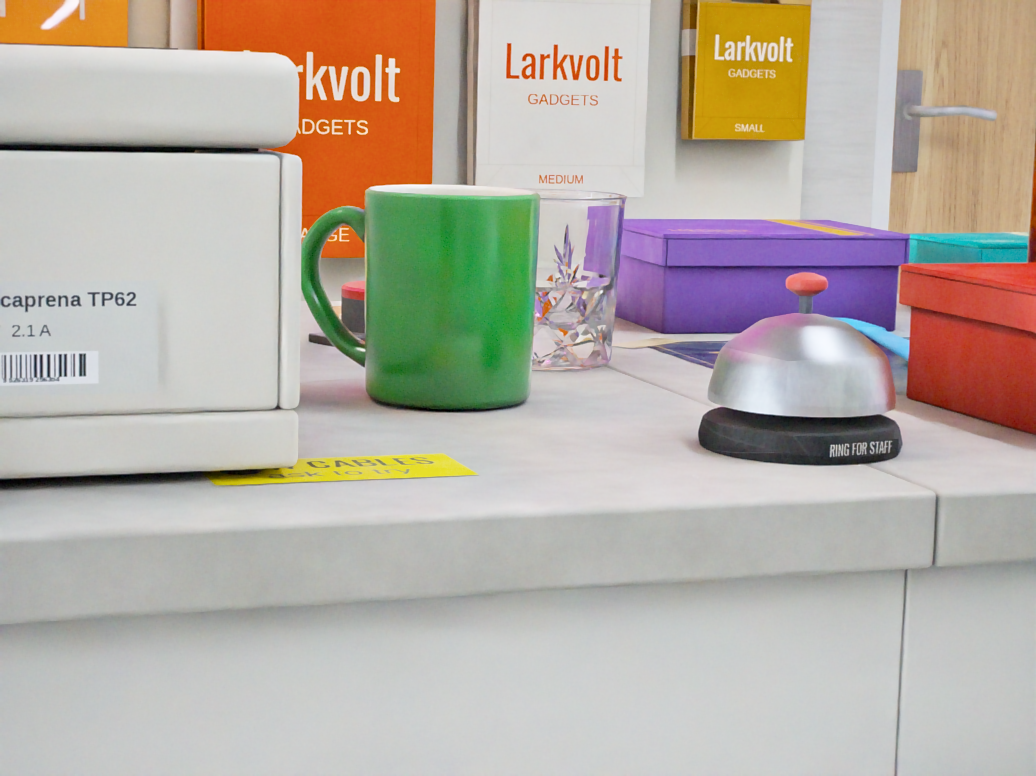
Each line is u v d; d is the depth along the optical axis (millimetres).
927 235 1402
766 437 842
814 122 3048
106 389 752
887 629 819
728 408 885
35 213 735
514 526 739
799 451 838
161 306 754
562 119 2830
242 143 759
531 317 960
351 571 721
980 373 960
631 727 788
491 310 937
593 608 776
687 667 792
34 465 748
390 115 2750
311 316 1279
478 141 2795
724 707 800
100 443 754
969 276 960
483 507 742
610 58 2839
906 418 960
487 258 931
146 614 701
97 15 2474
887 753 827
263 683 738
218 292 760
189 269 756
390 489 768
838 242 1258
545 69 2811
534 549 743
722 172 2987
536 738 776
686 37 2909
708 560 766
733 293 1248
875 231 1288
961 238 1384
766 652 803
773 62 2920
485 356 939
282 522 712
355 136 2739
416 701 758
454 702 763
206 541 703
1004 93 3233
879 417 876
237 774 740
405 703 757
